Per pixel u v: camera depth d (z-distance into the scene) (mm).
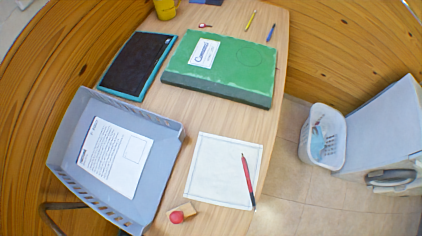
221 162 365
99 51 424
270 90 411
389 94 562
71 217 417
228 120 403
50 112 307
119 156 359
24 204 205
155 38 490
